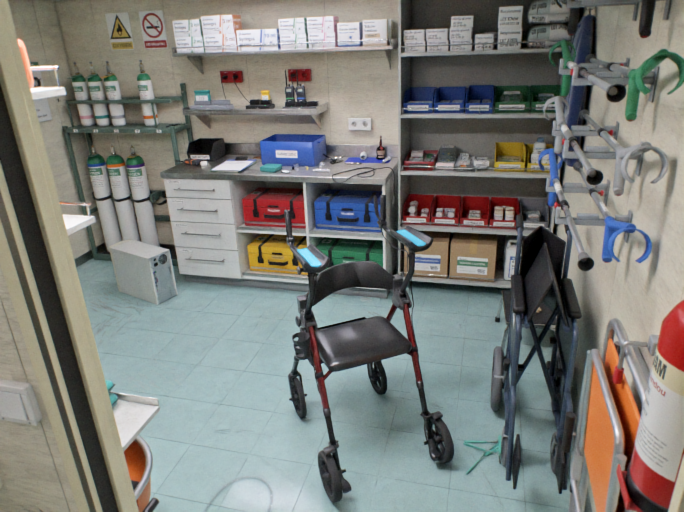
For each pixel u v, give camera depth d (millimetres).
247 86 3956
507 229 3493
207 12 3820
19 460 1053
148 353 3223
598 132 1889
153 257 3693
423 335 3281
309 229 3667
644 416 903
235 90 3992
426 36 3151
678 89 1358
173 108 4181
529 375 2866
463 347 3144
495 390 2457
